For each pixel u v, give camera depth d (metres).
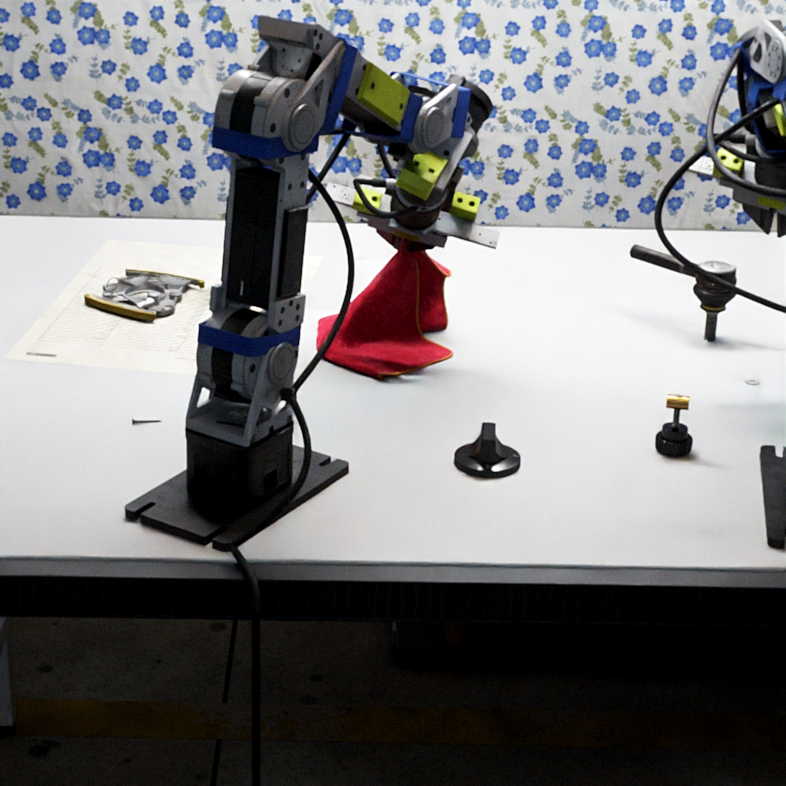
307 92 1.673
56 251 2.434
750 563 1.717
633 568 1.707
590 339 2.209
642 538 1.755
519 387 2.072
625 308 2.306
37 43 2.461
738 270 2.445
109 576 1.666
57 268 2.376
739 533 1.770
